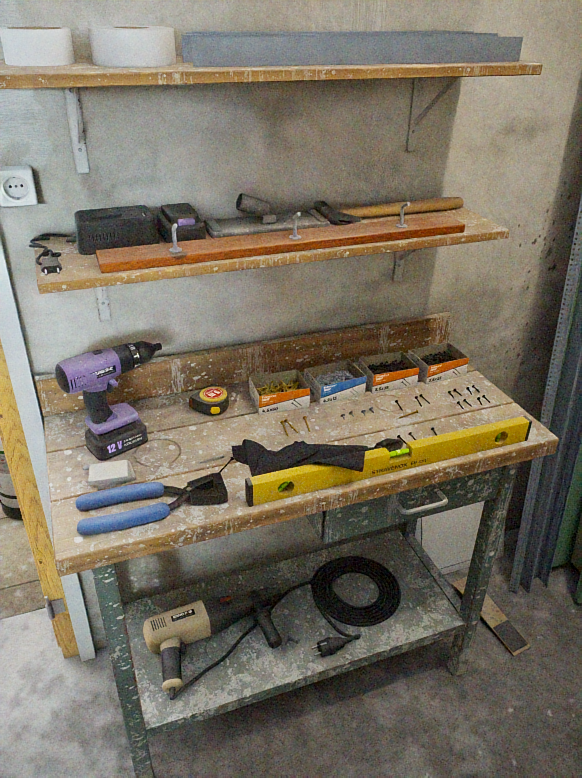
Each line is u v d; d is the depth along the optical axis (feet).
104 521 3.496
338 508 4.119
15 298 4.098
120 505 3.728
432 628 5.374
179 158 4.023
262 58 3.297
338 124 4.274
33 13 3.391
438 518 6.545
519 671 5.849
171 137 3.944
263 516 3.735
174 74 3.059
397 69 3.427
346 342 5.080
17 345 4.172
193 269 3.586
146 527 3.580
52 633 6.107
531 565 6.464
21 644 5.999
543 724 5.428
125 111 3.782
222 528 3.667
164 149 3.965
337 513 4.139
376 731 5.352
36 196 3.733
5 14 3.351
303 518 6.062
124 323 4.445
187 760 5.125
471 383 4.961
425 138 4.548
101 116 3.750
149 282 4.360
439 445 4.045
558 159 5.040
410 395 4.799
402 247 4.001
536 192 5.124
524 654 6.001
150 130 3.882
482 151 4.764
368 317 5.156
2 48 3.420
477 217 4.451
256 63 3.300
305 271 4.743
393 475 4.001
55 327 4.286
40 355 4.347
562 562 6.815
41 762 5.092
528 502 6.098
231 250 3.653
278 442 4.272
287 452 4.101
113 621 3.913
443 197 4.575
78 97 3.645
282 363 4.964
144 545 3.523
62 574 3.421
